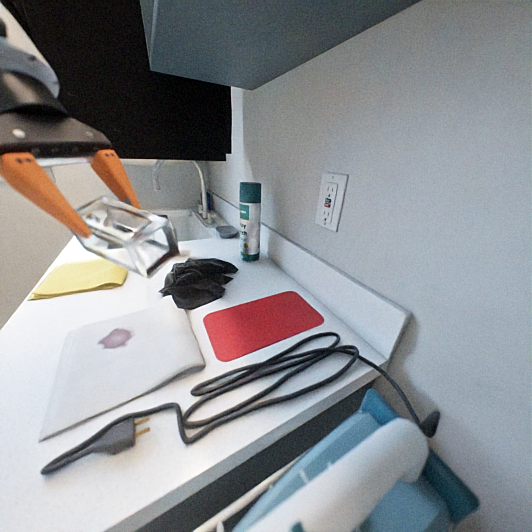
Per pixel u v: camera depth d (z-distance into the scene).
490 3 0.212
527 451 0.244
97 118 0.578
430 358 0.322
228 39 0.367
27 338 0.375
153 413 0.277
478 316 0.263
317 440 0.407
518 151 0.212
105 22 0.515
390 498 0.186
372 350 0.387
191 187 1.296
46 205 0.191
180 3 0.284
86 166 1.036
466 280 0.267
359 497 0.137
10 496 0.207
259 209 0.619
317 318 0.455
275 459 0.346
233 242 0.828
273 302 0.498
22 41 0.187
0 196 0.944
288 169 0.561
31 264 1.090
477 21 0.222
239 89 0.734
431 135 0.273
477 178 0.242
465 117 0.242
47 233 1.070
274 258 0.680
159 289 0.525
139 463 0.233
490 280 0.247
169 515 0.259
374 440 0.165
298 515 0.129
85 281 0.516
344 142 0.392
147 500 0.208
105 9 0.506
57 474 0.222
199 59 0.452
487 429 0.274
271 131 0.602
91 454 0.238
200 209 1.131
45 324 0.406
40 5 0.463
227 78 0.557
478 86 0.229
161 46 0.404
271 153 0.622
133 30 0.540
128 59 0.557
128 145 0.631
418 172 0.294
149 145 0.655
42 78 0.211
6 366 0.326
